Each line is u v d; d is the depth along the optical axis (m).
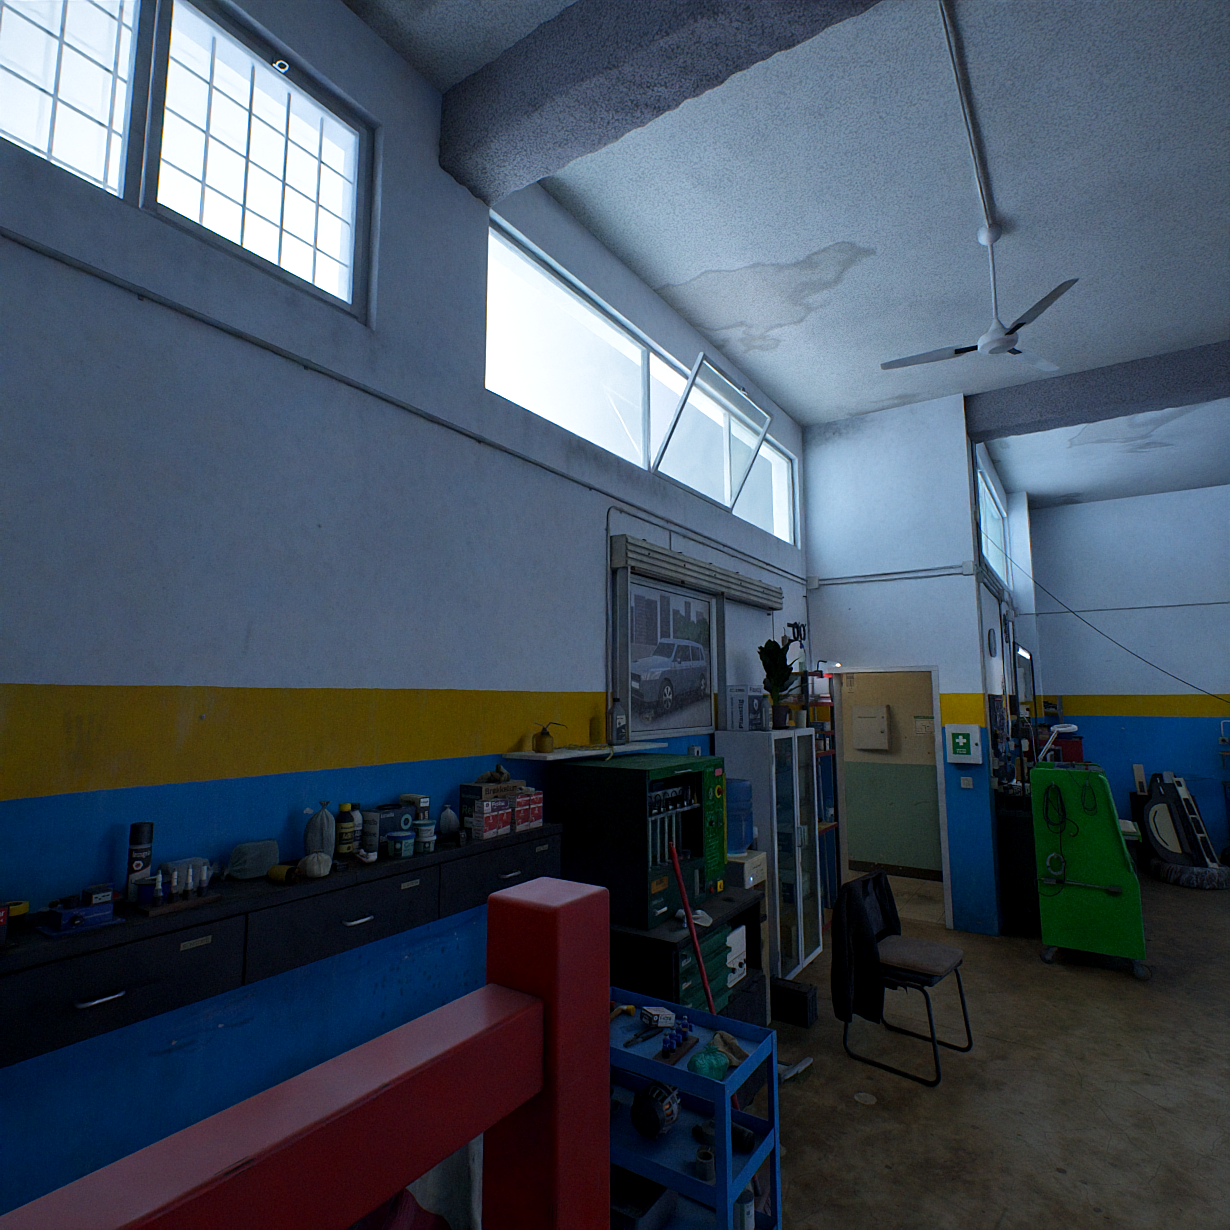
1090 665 9.208
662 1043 2.370
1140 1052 3.690
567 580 3.532
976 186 3.585
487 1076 0.256
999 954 5.102
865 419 6.454
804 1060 3.496
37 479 1.754
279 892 1.862
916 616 6.041
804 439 6.761
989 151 3.355
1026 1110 3.173
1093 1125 3.061
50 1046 1.441
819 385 5.865
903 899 6.499
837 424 6.595
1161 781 8.665
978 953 5.123
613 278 4.101
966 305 4.673
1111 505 9.255
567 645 3.494
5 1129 1.618
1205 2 2.638
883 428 6.355
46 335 1.790
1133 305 4.676
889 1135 2.994
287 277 2.405
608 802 2.938
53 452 1.785
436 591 2.811
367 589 2.540
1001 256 4.154
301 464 2.357
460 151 2.918
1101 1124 3.068
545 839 2.764
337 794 2.383
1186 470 8.079
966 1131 3.021
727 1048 2.296
